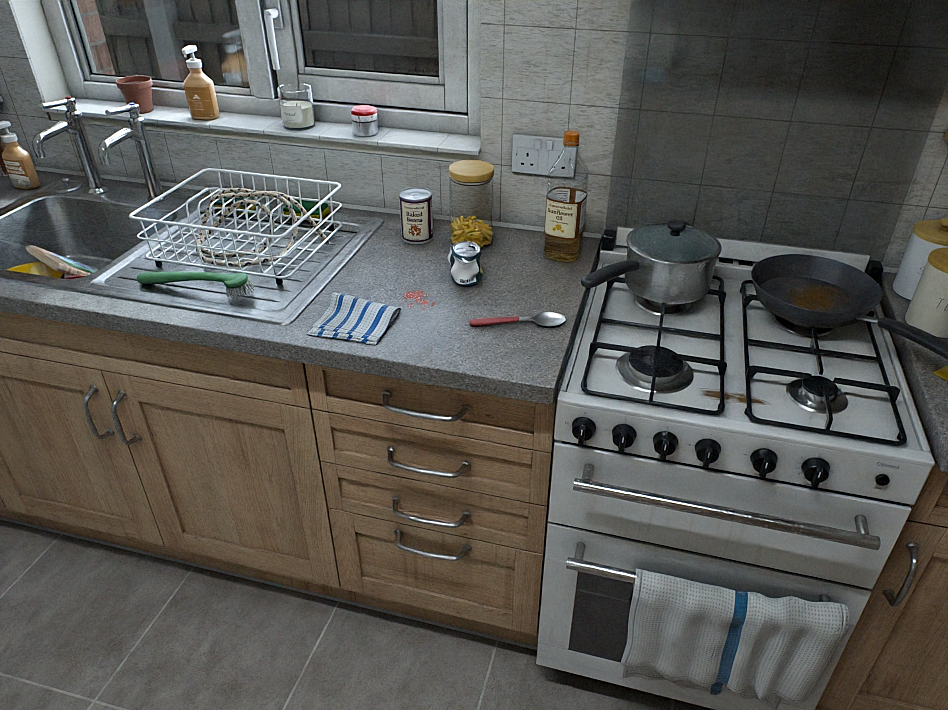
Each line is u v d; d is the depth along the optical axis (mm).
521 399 1266
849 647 1444
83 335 1549
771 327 1458
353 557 1719
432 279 1544
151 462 1722
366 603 1926
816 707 1671
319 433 1511
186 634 1870
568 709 1710
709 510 1221
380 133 1770
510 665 1801
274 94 1852
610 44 1482
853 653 1450
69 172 2031
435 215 1801
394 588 1744
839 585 1313
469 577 1657
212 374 1510
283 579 1968
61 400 1695
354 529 1659
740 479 1240
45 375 1646
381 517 1610
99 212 1892
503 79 1577
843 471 1180
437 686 1755
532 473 1412
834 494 1208
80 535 2120
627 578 1364
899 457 1139
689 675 1455
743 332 1419
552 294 1494
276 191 1730
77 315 1448
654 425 1230
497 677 1775
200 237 1633
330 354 1326
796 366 1348
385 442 1485
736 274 1614
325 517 1663
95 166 1880
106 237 1927
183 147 1892
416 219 1647
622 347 1324
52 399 1701
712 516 1222
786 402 1260
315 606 1939
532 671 1788
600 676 1658
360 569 1741
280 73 1820
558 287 1518
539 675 1780
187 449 1672
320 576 1799
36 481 1916
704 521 1314
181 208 1836
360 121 1724
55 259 1713
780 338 1425
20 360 1640
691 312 1505
